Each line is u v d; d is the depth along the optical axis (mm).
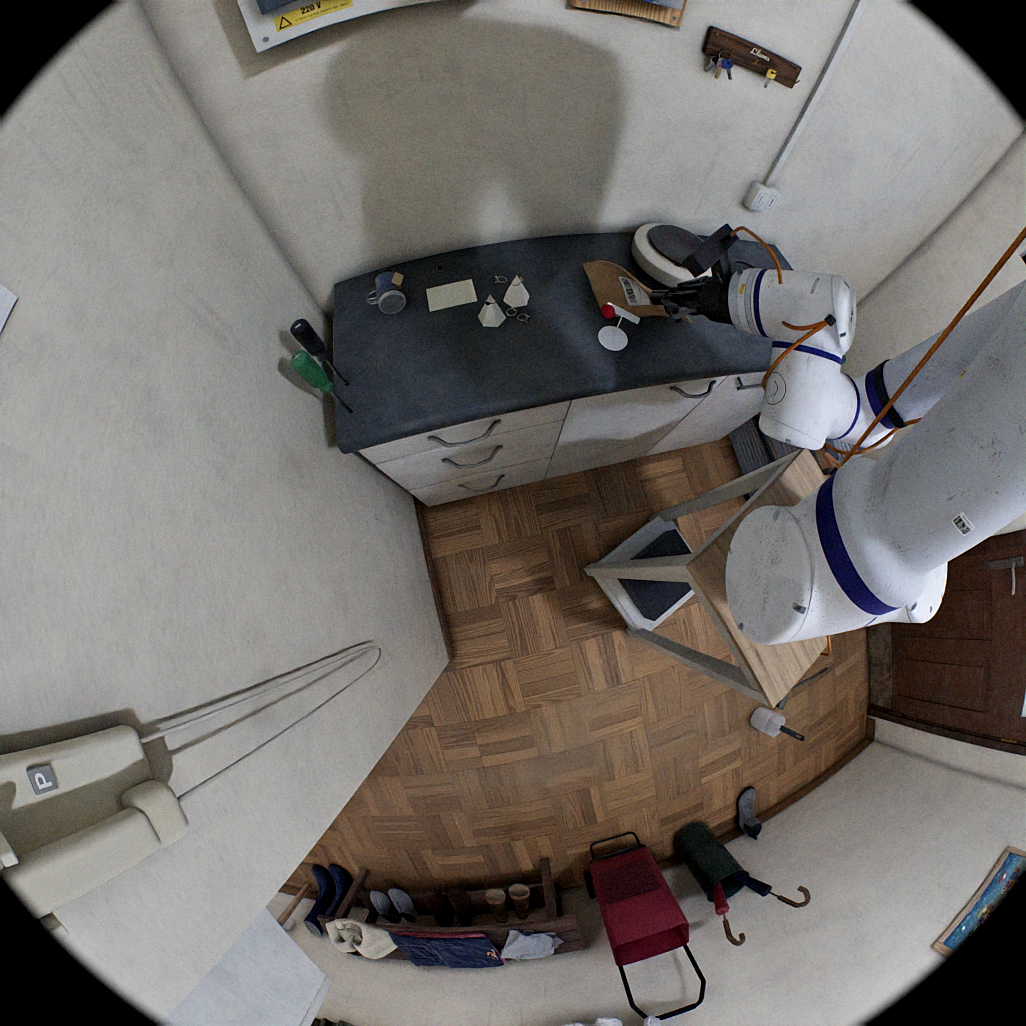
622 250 700
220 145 254
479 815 1200
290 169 370
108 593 156
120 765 93
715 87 292
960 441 108
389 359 634
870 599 198
